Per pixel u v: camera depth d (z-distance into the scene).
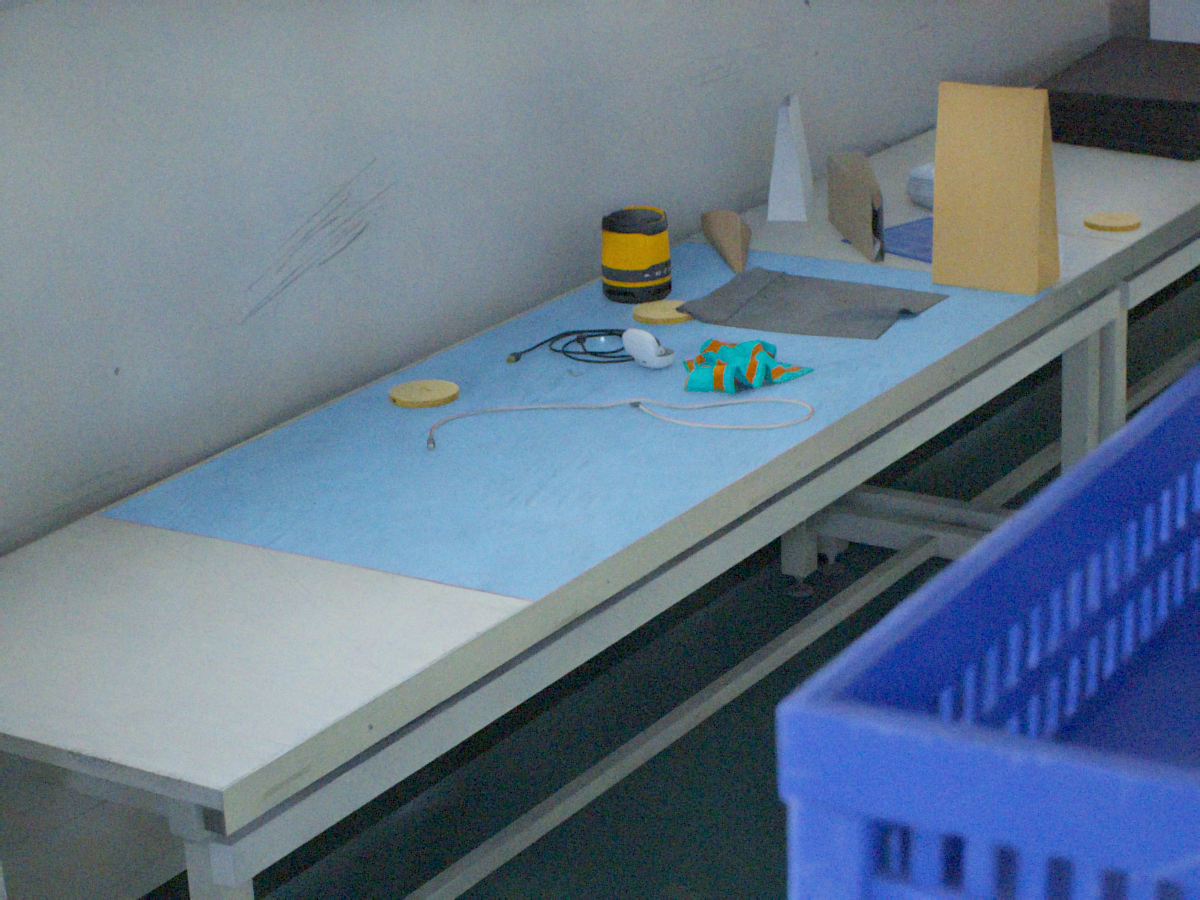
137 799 3.039
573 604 3.395
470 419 3.959
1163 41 5.844
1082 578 1.088
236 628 3.300
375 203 4.162
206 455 3.954
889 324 4.276
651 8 4.685
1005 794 0.865
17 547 3.669
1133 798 0.840
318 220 4.059
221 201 3.872
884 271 4.559
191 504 3.704
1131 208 4.886
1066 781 0.851
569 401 4.009
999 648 1.024
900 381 4.016
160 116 3.732
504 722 4.724
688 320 4.346
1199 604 1.223
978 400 4.289
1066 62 6.144
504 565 3.432
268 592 3.399
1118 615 1.132
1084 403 4.742
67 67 3.564
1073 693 1.106
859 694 0.923
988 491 5.214
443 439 3.885
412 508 3.637
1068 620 1.097
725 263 4.649
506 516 3.589
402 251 4.241
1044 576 1.050
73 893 3.892
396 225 4.216
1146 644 1.168
